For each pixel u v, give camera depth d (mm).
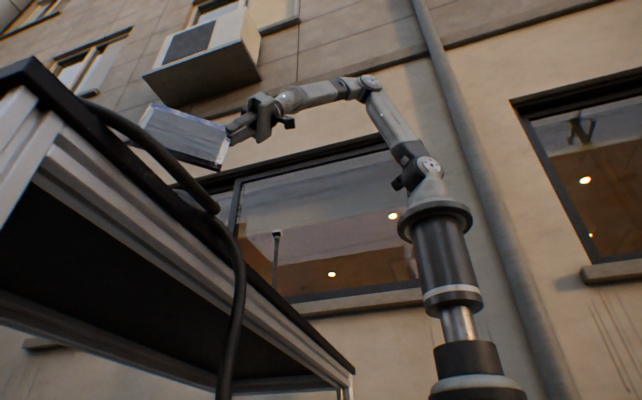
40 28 6079
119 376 1712
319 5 3165
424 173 892
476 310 731
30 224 502
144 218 431
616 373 1118
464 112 1795
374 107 1025
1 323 695
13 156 308
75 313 781
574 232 1393
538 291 1251
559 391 1066
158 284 659
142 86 3443
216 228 547
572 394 1052
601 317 1211
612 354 1147
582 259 1330
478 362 619
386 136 998
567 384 1068
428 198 822
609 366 1133
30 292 691
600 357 1153
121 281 650
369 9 2843
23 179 304
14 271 619
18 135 317
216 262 563
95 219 409
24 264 598
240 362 1117
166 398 1569
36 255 573
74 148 359
